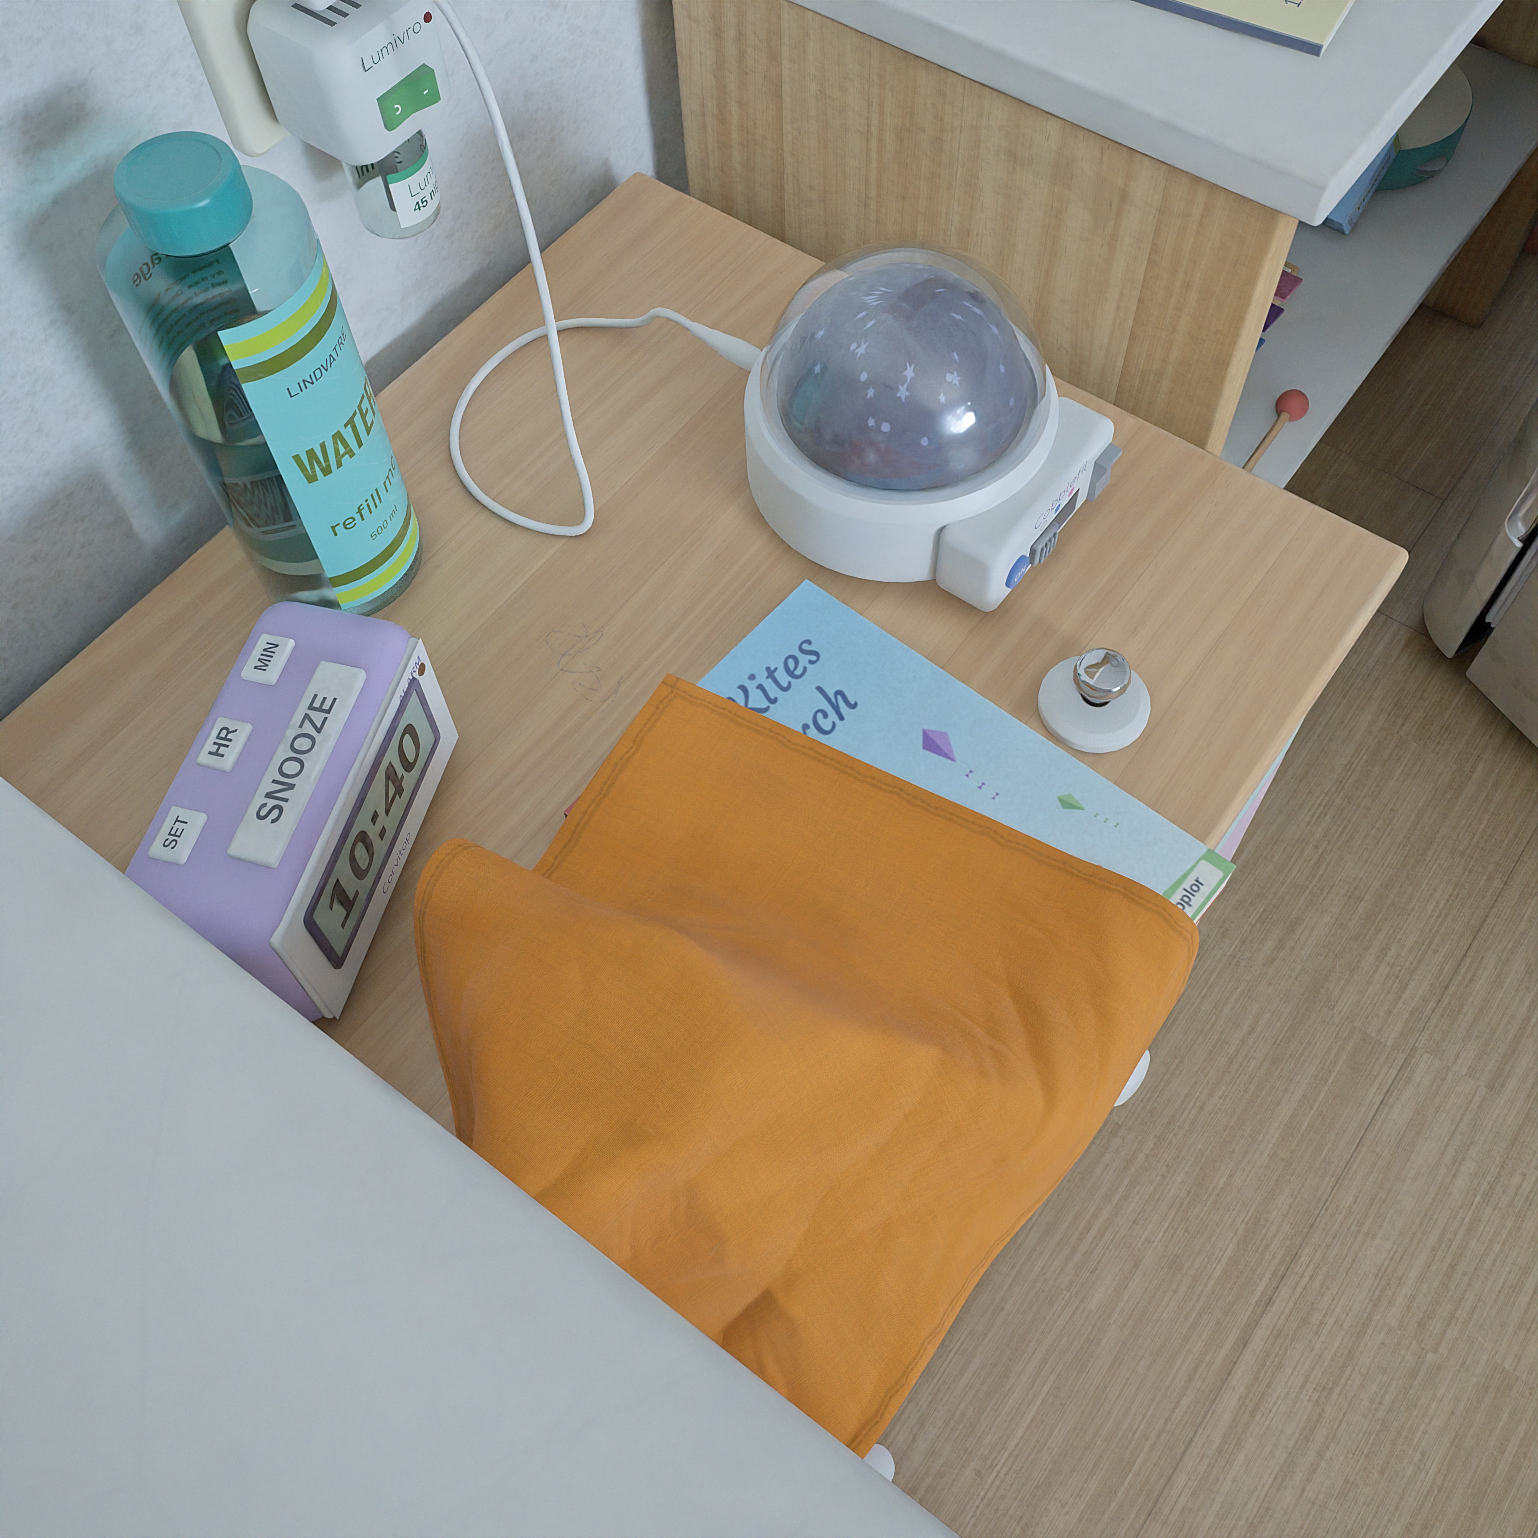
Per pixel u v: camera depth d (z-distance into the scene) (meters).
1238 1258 1.023
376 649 0.511
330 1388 0.052
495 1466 0.051
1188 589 0.611
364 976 0.535
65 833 0.065
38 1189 0.056
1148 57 0.590
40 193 0.516
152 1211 0.055
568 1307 0.053
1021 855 0.534
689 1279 0.445
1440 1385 0.980
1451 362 1.425
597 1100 0.411
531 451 0.656
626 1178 0.409
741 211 0.769
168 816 0.477
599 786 0.552
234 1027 0.059
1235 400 0.682
